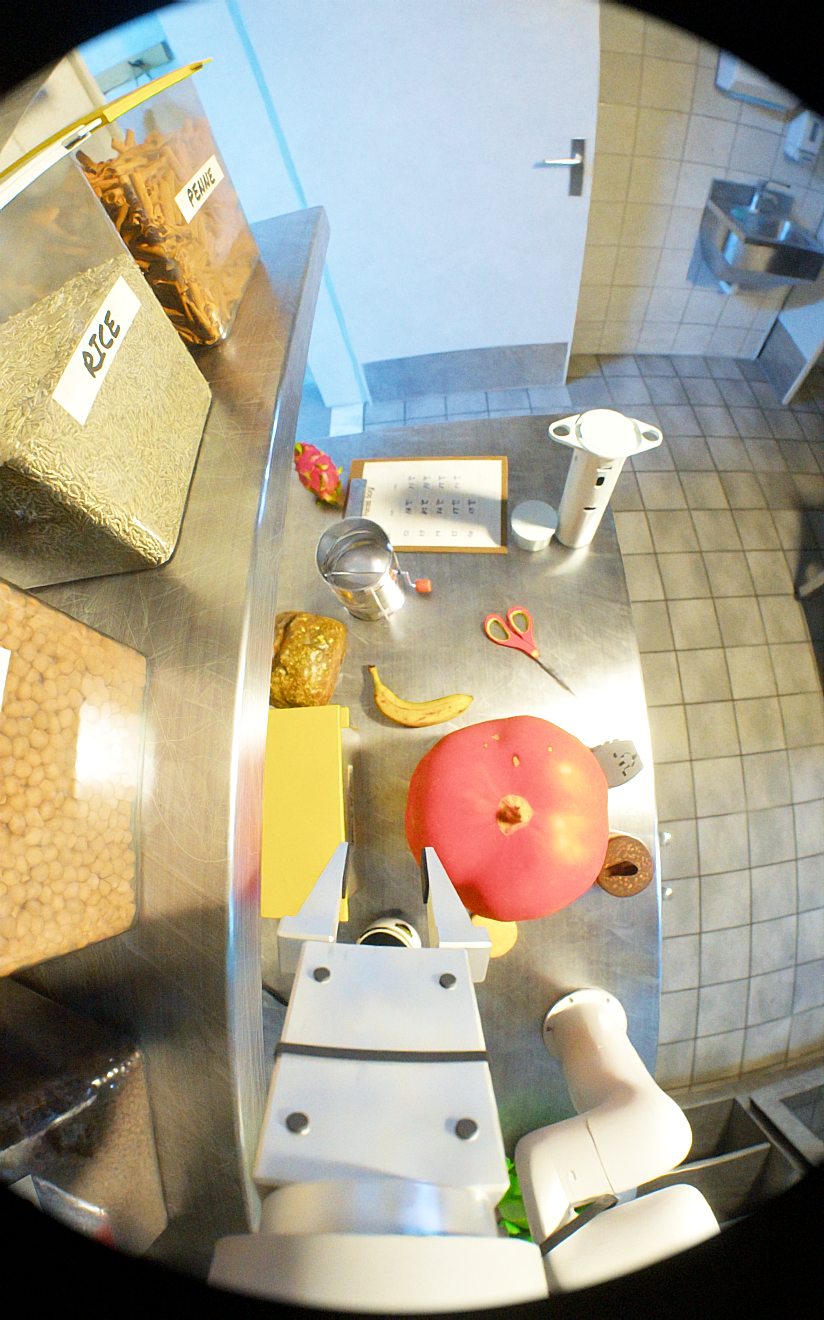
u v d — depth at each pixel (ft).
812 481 5.283
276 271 1.183
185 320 0.999
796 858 3.992
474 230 4.163
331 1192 0.193
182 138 0.724
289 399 1.035
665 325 5.840
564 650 2.316
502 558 2.533
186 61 2.161
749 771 4.418
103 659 0.678
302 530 2.821
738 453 5.619
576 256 4.371
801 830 4.075
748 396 5.889
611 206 4.199
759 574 5.061
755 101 2.203
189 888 0.673
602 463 1.770
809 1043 3.180
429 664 2.418
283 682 2.251
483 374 6.279
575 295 4.902
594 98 2.555
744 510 5.350
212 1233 0.437
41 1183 0.273
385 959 0.472
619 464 1.782
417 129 3.065
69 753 0.586
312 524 2.822
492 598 2.471
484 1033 1.800
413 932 1.918
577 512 2.157
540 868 1.437
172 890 0.676
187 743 0.752
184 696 0.780
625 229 4.472
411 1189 0.197
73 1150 0.354
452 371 6.235
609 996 1.732
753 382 5.957
